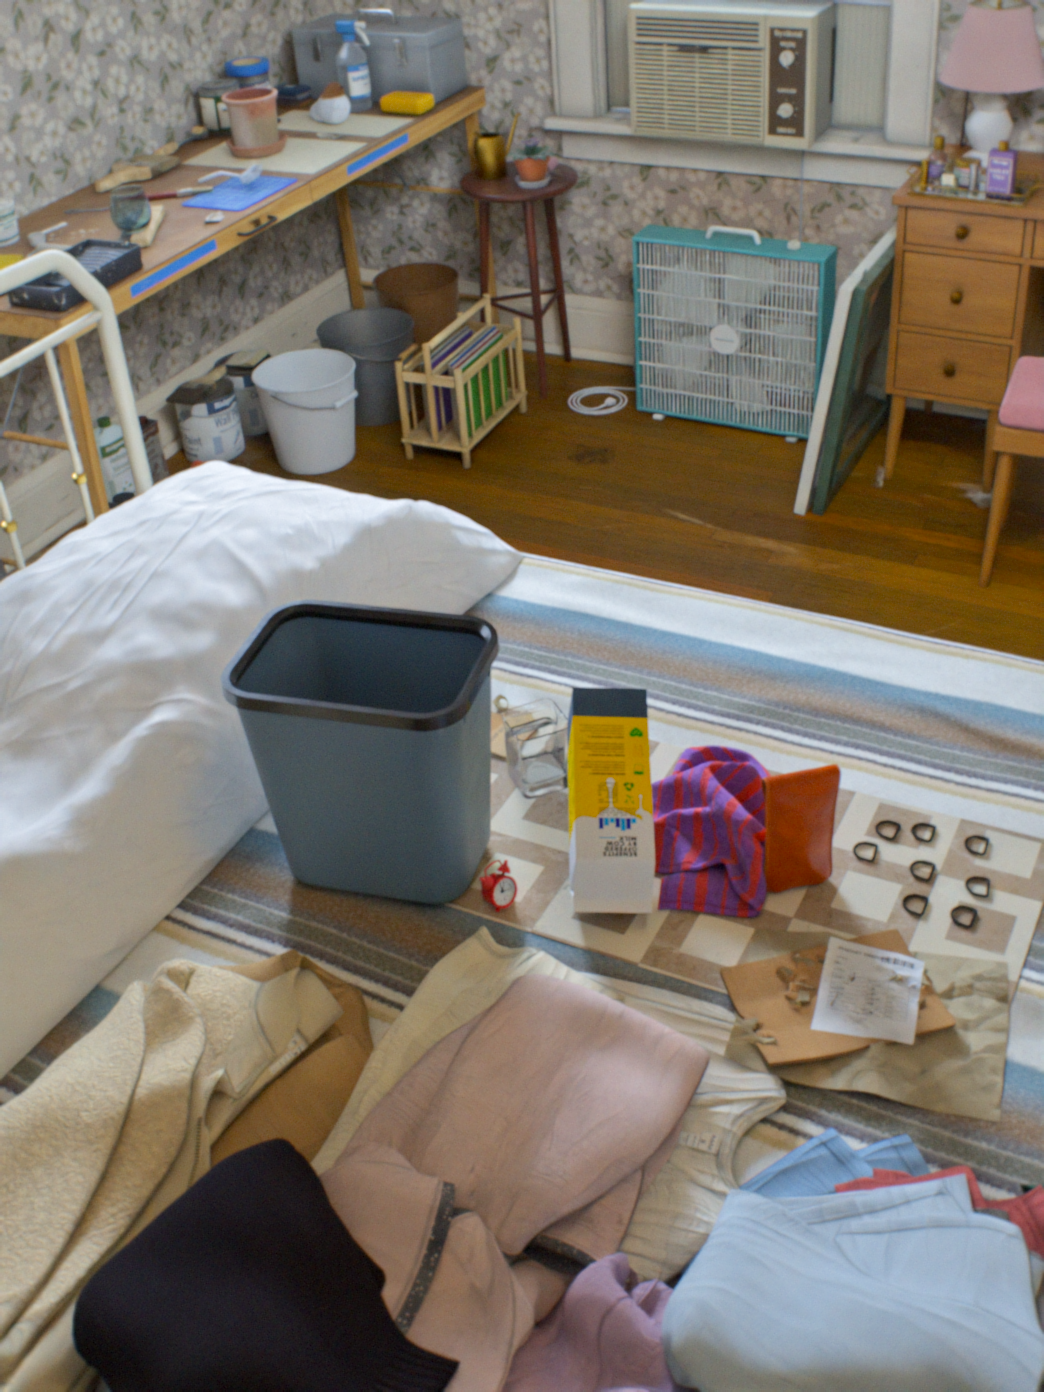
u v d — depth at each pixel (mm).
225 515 2162
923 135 3783
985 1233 1269
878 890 1732
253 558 2077
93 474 3185
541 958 1657
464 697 1584
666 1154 1409
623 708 1777
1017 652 3214
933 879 1741
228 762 1890
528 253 4164
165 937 1745
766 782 1646
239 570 2056
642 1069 1463
